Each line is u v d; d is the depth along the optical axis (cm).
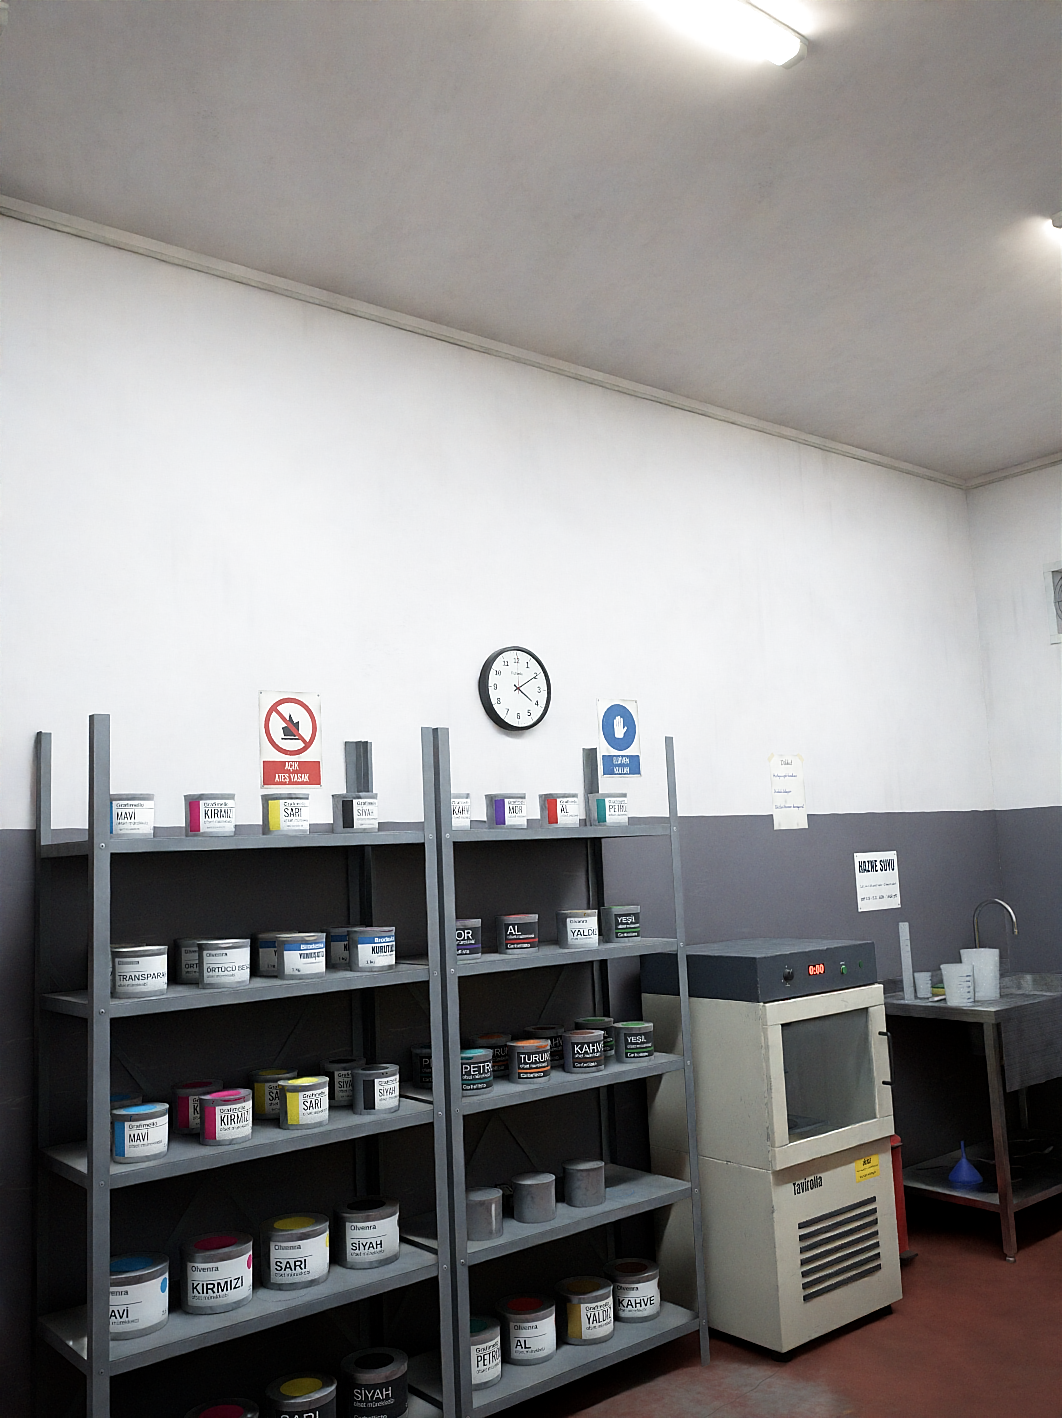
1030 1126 557.5
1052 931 559.7
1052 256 374.5
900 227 352.6
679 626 458.8
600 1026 385.6
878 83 285.0
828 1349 372.8
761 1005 375.0
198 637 334.3
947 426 525.5
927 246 364.7
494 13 255.6
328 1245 304.9
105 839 270.4
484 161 309.9
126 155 300.4
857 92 288.1
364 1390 303.2
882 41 270.1
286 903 341.0
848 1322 382.1
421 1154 358.4
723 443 489.2
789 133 303.5
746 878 464.8
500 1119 378.0
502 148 304.5
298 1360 326.2
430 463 393.2
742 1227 375.5
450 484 397.4
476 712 392.3
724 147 308.4
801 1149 375.0
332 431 370.8
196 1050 319.2
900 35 268.4
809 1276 373.3
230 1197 320.0
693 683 459.7
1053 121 303.4
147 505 329.8
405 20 256.6
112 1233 299.8
